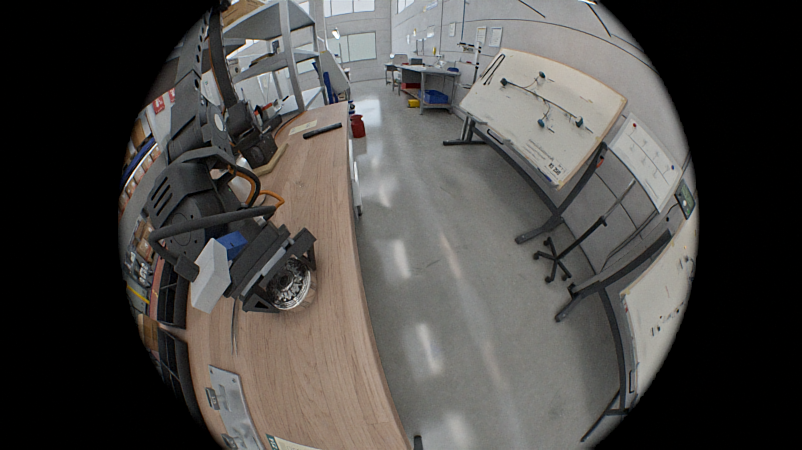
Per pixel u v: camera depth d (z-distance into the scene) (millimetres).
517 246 1234
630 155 315
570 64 641
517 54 960
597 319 744
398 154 1963
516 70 1018
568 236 1284
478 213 1433
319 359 149
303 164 379
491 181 1708
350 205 311
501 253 1200
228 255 93
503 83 1127
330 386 130
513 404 536
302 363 142
